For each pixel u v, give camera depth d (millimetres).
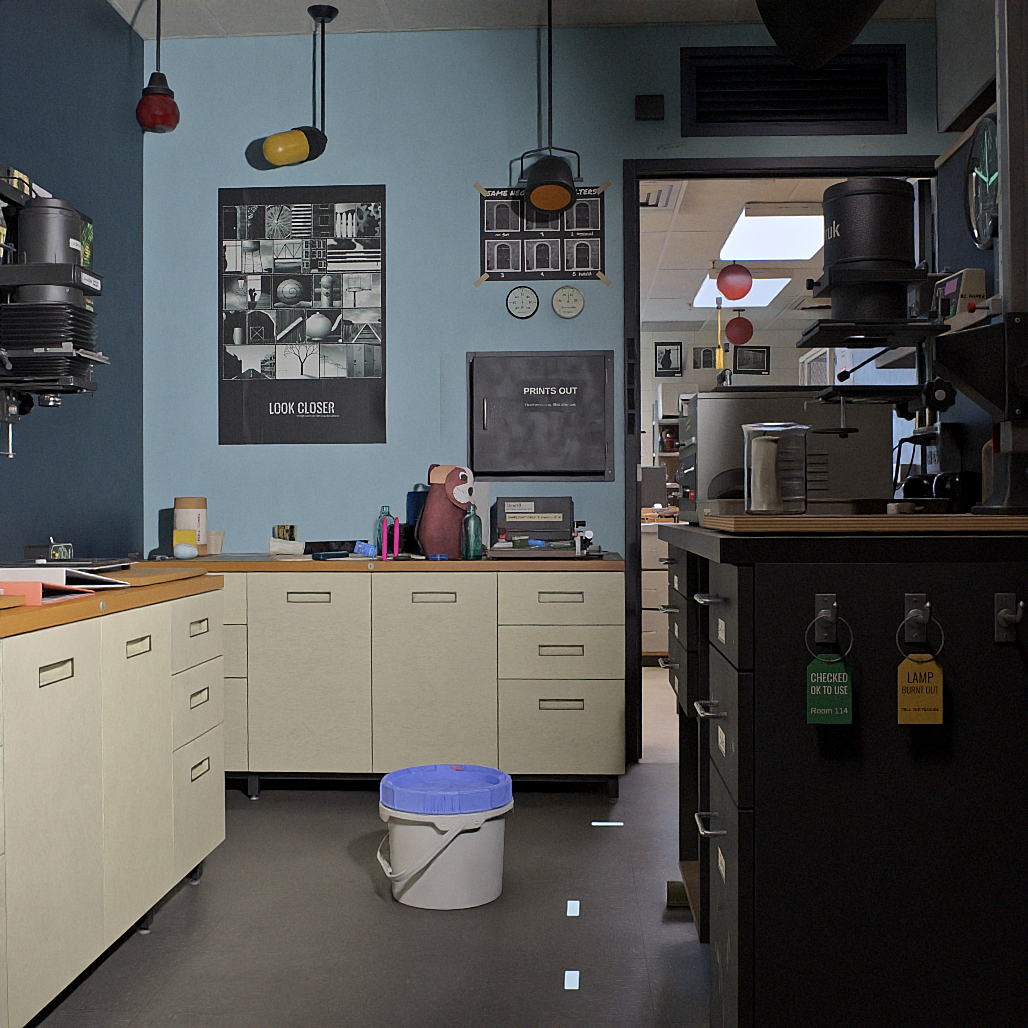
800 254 7892
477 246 4341
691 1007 2185
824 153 4277
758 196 6722
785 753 1515
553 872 3011
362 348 4362
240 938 2548
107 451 4067
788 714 1515
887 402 1759
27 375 2648
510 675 3677
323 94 4157
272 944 2513
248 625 3718
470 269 4343
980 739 1503
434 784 2921
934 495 2294
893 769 1508
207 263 4392
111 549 4098
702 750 2228
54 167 3647
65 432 3730
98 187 3988
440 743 3688
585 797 3794
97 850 2167
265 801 3754
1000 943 1502
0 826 1801
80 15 3832
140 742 2388
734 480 2025
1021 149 1683
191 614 2711
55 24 3646
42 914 1939
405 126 4354
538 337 4331
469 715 3683
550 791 3877
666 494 8727
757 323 11405
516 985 2293
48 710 1972
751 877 1520
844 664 1489
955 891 1505
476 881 2745
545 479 4324
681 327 11579
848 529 1531
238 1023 2121
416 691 3692
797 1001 1515
